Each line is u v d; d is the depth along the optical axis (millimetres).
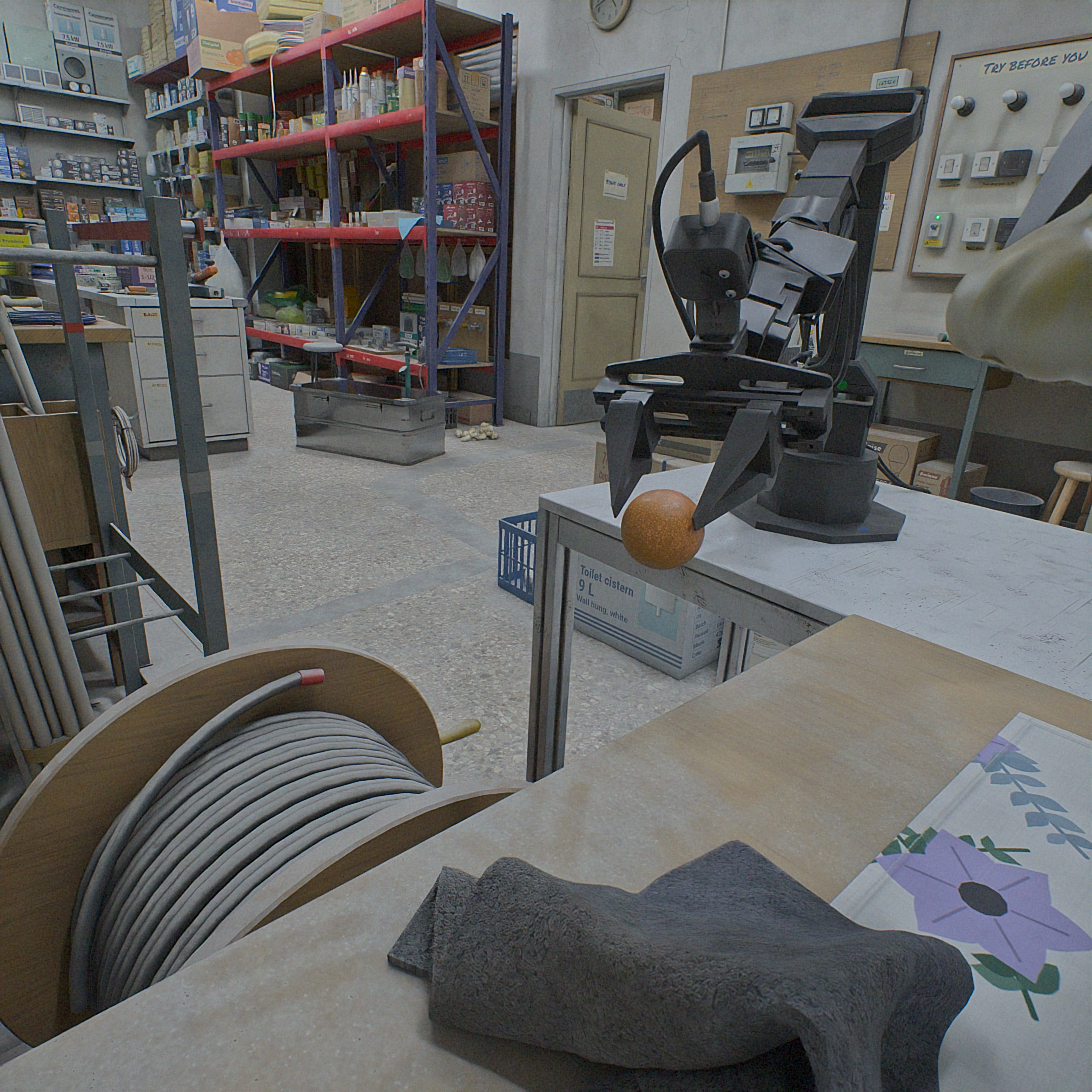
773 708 432
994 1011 255
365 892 291
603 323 5247
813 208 592
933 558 785
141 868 739
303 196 6264
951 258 3003
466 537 2979
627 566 839
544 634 983
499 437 4794
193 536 1054
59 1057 226
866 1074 172
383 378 5490
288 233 5703
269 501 3294
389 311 6407
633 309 5432
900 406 3322
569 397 5210
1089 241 145
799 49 3341
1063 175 185
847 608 651
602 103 5019
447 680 1940
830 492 837
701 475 1071
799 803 354
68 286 1391
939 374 2776
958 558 789
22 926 784
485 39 4491
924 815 349
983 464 3118
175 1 6424
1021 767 389
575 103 4555
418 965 257
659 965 193
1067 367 147
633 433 458
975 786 372
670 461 1876
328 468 3868
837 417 852
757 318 491
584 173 4727
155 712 813
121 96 7531
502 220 4690
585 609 2204
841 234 622
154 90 7509
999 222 2821
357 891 291
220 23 5768
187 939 660
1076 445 2861
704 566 750
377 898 289
